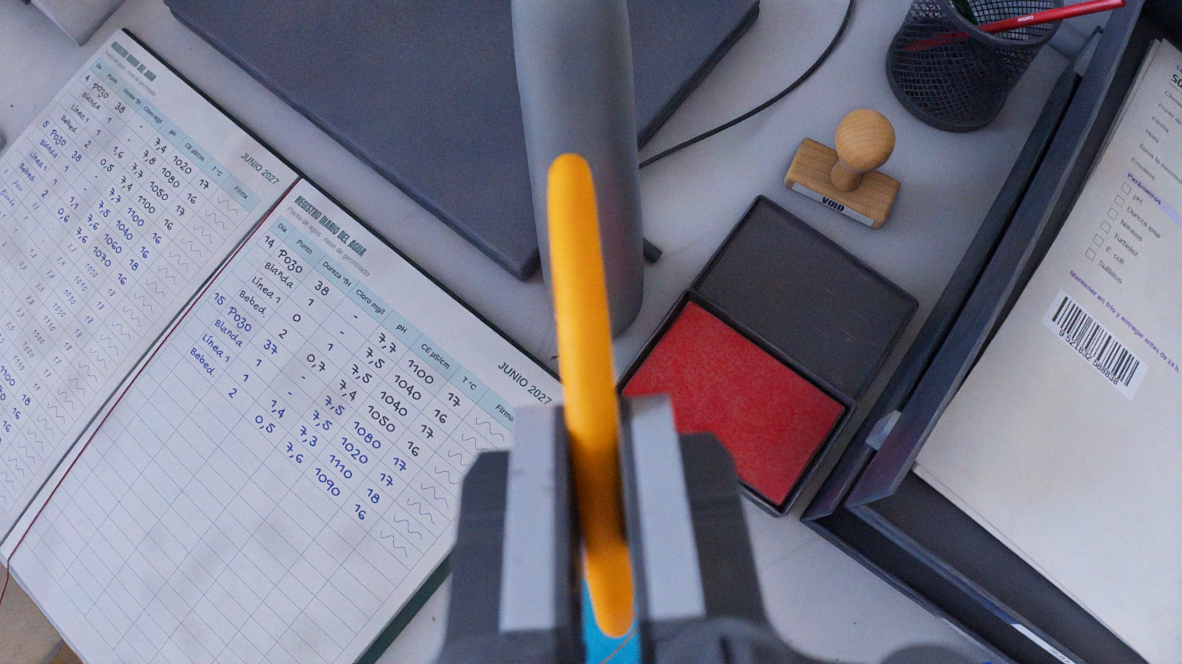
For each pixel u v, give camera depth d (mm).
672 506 92
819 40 503
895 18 507
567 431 108
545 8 205
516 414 107
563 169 123
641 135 465
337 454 431
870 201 452
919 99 486
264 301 457
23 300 468
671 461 98
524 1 207
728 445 422
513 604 83
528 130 273
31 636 929
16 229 483
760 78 497
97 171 491
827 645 403
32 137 503
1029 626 302
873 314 449
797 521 422
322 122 477
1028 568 320
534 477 98
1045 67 493
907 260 460
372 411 436
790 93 493
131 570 416
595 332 105
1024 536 318
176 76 508
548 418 106
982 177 472
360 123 472
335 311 453
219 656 402
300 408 438
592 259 108
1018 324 344
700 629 77
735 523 94
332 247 464
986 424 332
